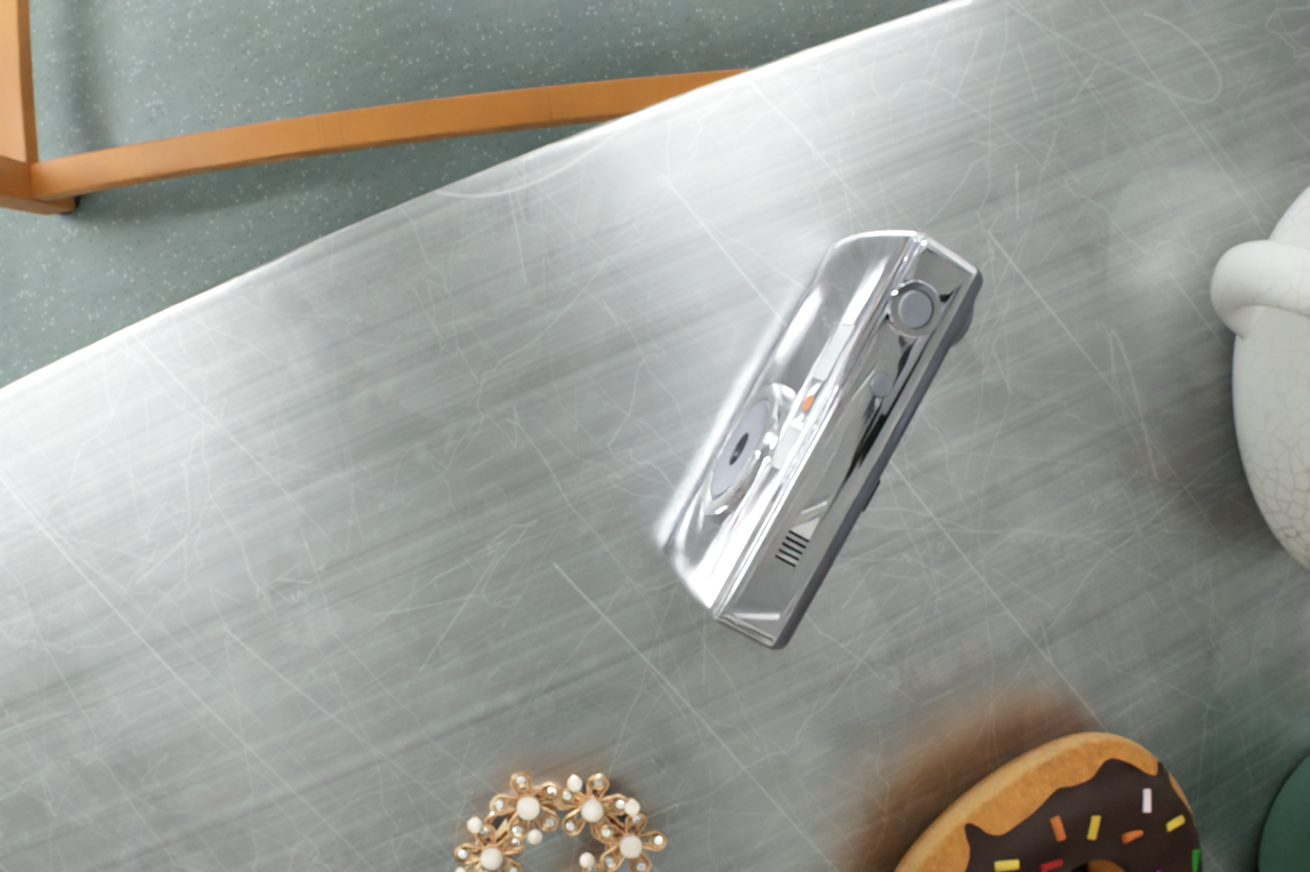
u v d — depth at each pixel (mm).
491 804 258
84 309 1064
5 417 233
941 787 287
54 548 239
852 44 257
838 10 1160
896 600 277
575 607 263
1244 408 256
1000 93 265
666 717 271
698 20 1136
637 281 255
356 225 243
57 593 241
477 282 249
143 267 1070
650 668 268
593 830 265
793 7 1151
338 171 1093
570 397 256
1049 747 274
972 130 265
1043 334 275
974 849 258
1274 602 300
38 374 234
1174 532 290
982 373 273
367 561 253
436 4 1087
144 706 248
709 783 275
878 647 278
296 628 252
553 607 262
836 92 258
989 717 287
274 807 257
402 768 261
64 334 1063
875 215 263
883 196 263
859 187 262
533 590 261
